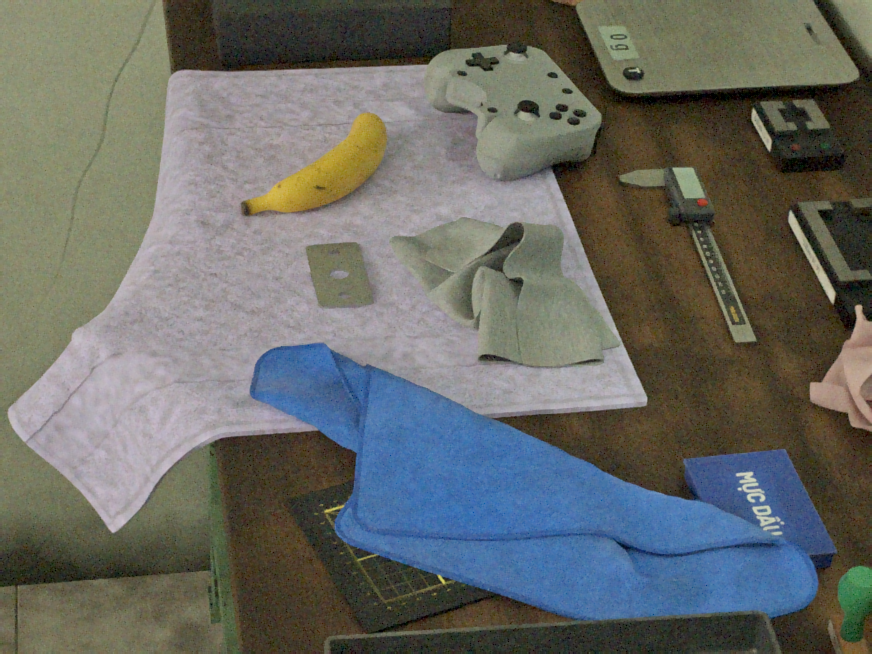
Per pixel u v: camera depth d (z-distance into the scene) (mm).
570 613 1275
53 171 2185
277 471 1376
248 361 1463
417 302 1529
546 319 1499
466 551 1312
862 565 1323
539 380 1459
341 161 1611
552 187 1663
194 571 2540
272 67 1811
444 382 1452
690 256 1599
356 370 1433
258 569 1300
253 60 1809
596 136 1675
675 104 1785
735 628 1240
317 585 1290
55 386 1493
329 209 1625
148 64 2130
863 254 1581
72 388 1487
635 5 1891
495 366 1470
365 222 1611
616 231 1623
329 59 1820
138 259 1599
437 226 1606
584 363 1475
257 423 1408
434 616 1272
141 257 1597
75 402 1490
